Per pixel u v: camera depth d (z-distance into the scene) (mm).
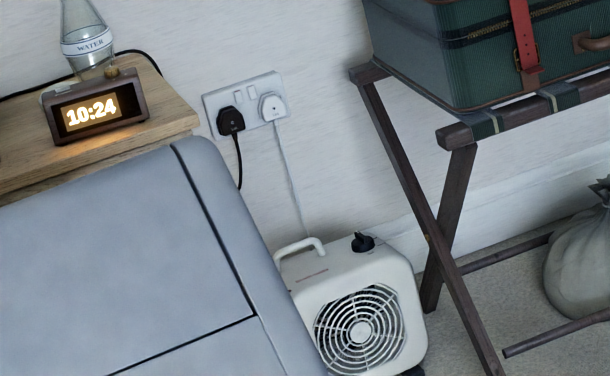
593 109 3036
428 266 2728
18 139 2404
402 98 2895
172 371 1412
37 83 2661
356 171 2911
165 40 2711
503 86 2332
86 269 1436
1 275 1421
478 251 3032
